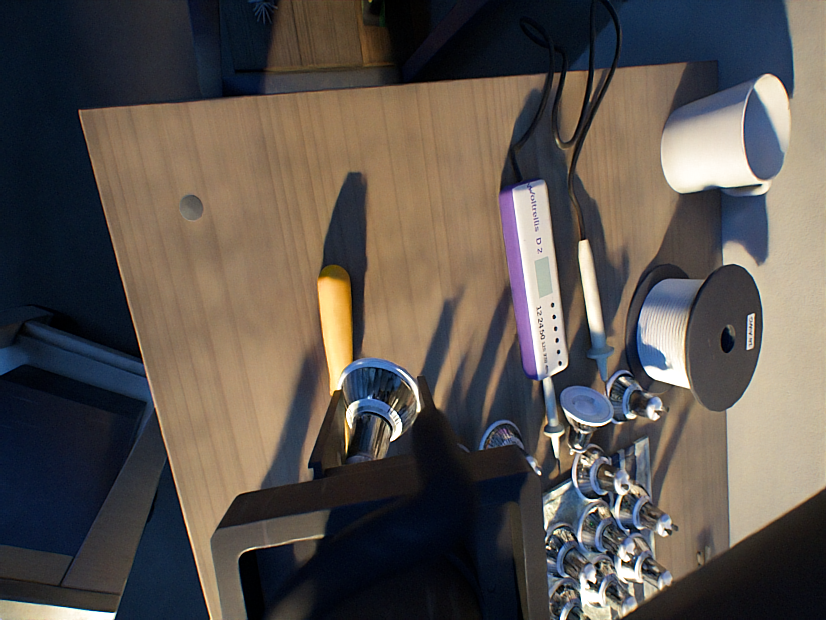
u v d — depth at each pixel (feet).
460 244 1.183
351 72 3.137
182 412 0.930
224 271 0.939
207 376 0.944
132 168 0.852
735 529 1.874
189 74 3.263
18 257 2.941
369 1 2.939
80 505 2.346
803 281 1.474
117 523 1.212
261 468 1.012
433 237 1.146
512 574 0.474
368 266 1.077
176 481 0.938
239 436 0.984
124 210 0.853
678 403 1.653
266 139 0.951
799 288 1.488
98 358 2.623
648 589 1.659
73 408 2.292
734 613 0.184
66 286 3.066
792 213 1.464
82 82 2.999
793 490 1.632
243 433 0.987
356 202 1.049
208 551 0.979
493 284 1.241
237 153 0.929
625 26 1.877
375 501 0.404
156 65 3.170
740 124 1.240
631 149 1.423
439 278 1.165
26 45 2.858
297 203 0.991
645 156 1.454
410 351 1.148
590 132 1.342
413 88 1.084
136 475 1.484
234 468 0.986
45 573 0.962
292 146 0.975
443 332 1.186
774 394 1.626
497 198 1.220
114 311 3.201
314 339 1.037
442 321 1.181
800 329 1.509
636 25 1.831
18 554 0.976
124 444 2.406
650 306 1.467
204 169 0.905
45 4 2.879
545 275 1.209
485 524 0.464
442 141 1.131
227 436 0.973
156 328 0.895
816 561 0.184
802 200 1.432
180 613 3.589
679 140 1.413
